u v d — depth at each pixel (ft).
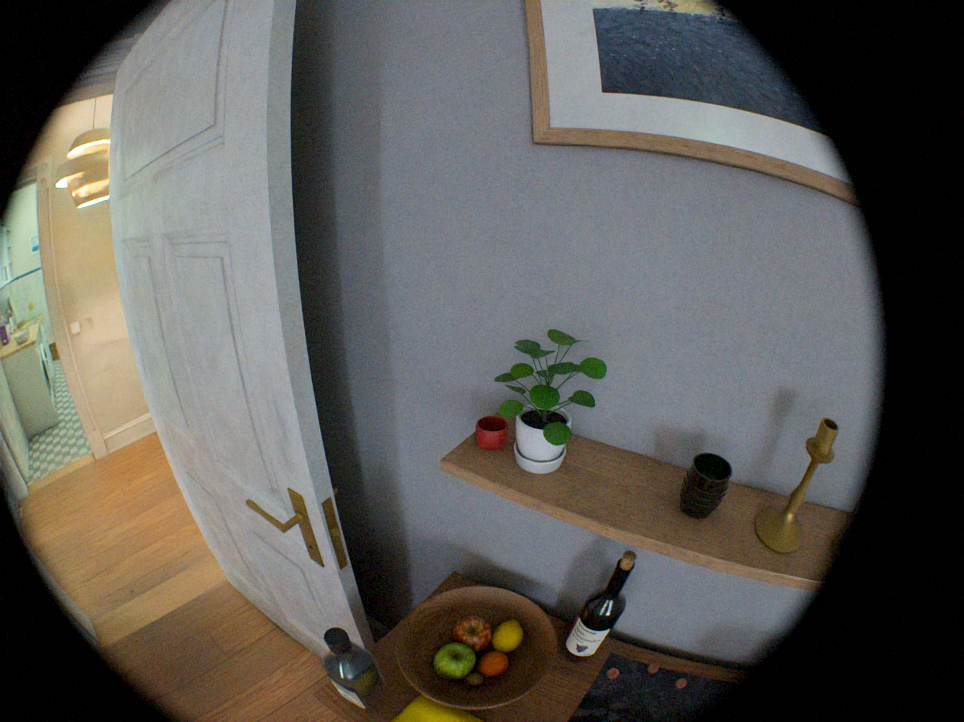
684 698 1.413
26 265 12.030
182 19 1.583
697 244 1.310
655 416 1.644
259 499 2.764
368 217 2.314
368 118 2.066
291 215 1.709
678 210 1.314
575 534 2.123
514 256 1.844
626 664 1.831
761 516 1.175
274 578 3.571
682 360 1.496
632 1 0.984
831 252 0.909
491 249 1.905
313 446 2.126
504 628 2.077
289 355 1.881
